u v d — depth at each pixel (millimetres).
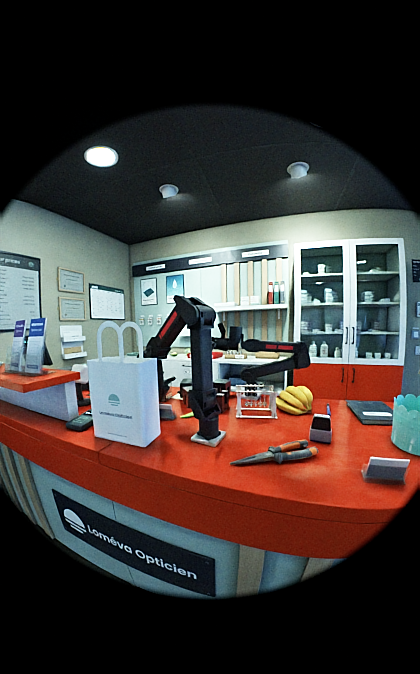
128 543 618
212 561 507
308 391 849
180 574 558
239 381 2340
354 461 505
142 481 534
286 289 2372
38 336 765
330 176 1563
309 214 2212
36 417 803
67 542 801
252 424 755
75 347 2326
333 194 1823
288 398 848
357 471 465
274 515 416
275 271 2392
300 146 1262
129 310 3145
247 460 524
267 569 459
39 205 1786
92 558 743
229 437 668
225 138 1233
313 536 390
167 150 1330
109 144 1200
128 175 1570
